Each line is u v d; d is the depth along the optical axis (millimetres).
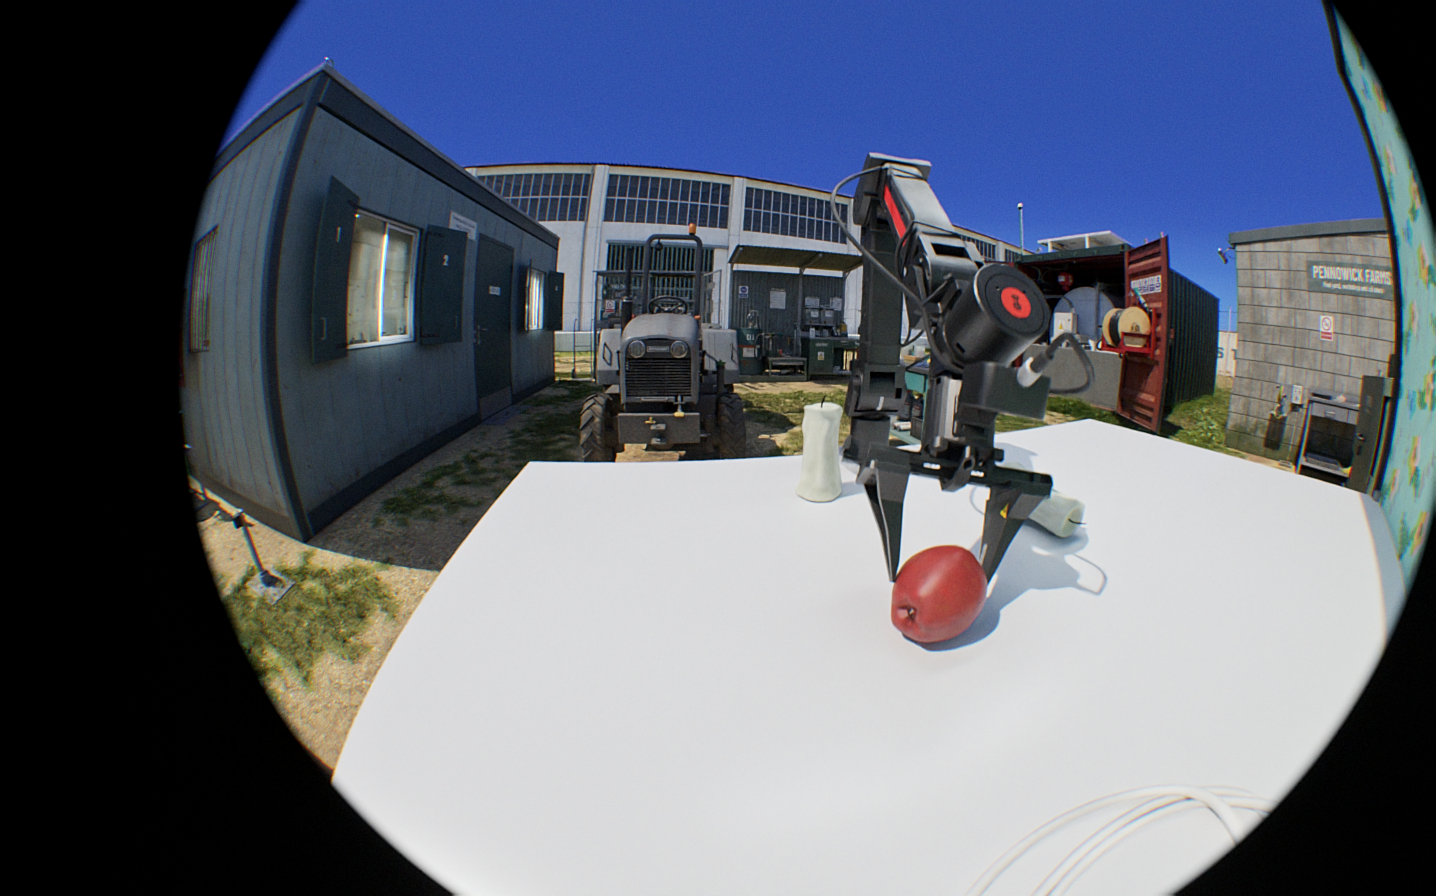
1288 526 219
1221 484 401
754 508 443
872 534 391
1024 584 283
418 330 2179
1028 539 360
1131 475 504
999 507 271
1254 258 2568
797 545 366
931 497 484
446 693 102
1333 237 1314
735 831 85
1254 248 2541
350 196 1002
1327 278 1521
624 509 403
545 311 5705
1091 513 399
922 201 409
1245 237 2633
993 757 122
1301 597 110
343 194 914
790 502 465
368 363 1512
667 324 2272
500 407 3956
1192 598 196
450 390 2756
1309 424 1861
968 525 403
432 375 2428
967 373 234
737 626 243
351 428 1290
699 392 3310
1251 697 68
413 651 116
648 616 239
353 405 1330
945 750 134
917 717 161
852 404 579
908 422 3605
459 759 65
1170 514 354
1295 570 146
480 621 176
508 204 3698
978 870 54
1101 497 440
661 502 434
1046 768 104
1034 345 6561
